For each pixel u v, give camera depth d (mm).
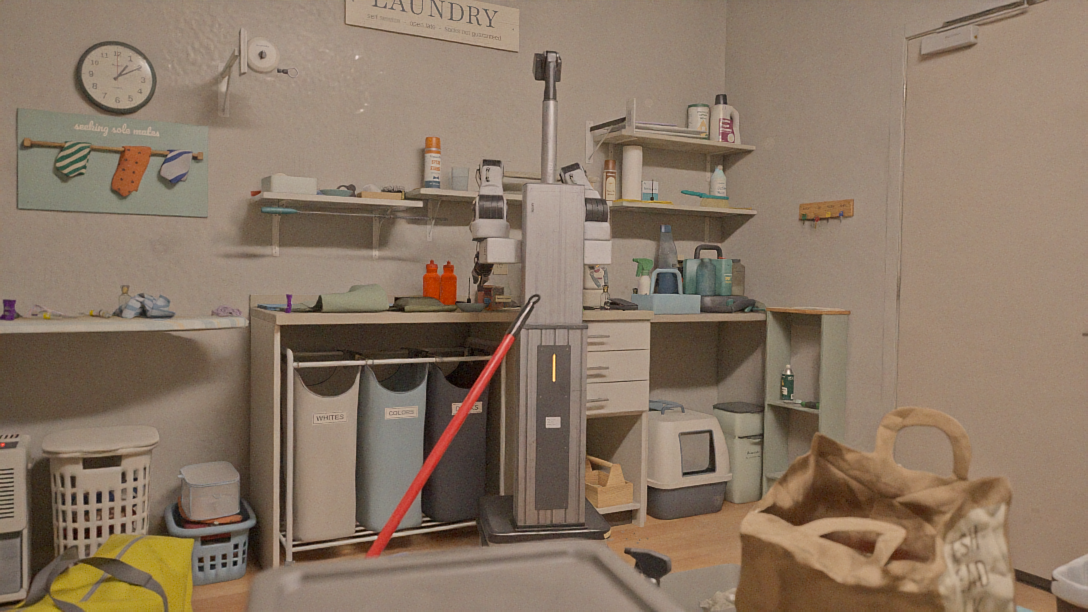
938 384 3114
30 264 2754
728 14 4155
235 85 3046
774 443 3736
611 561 666
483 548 693
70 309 2816
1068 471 2694
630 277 3945
